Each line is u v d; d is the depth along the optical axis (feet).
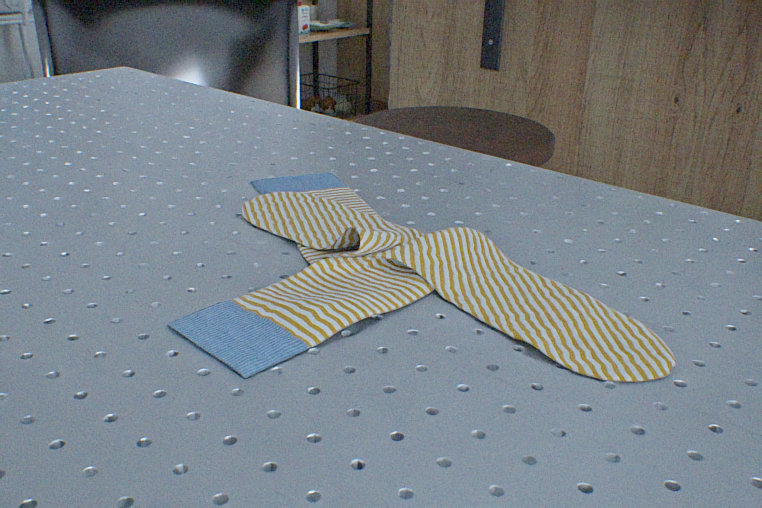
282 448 1.045
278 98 5.072
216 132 2.528
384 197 1.985
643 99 4.135
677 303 1.472
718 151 3.966
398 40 5.079
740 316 1.429
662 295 1.502
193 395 1.154
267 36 4.888
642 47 4.050
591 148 4.424
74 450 1.031
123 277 1.518
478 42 4.689
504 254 1.667
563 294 1.472
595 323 1.364
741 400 1.177
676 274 1.610
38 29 4.590
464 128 3.785
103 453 1.026
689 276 1.586
